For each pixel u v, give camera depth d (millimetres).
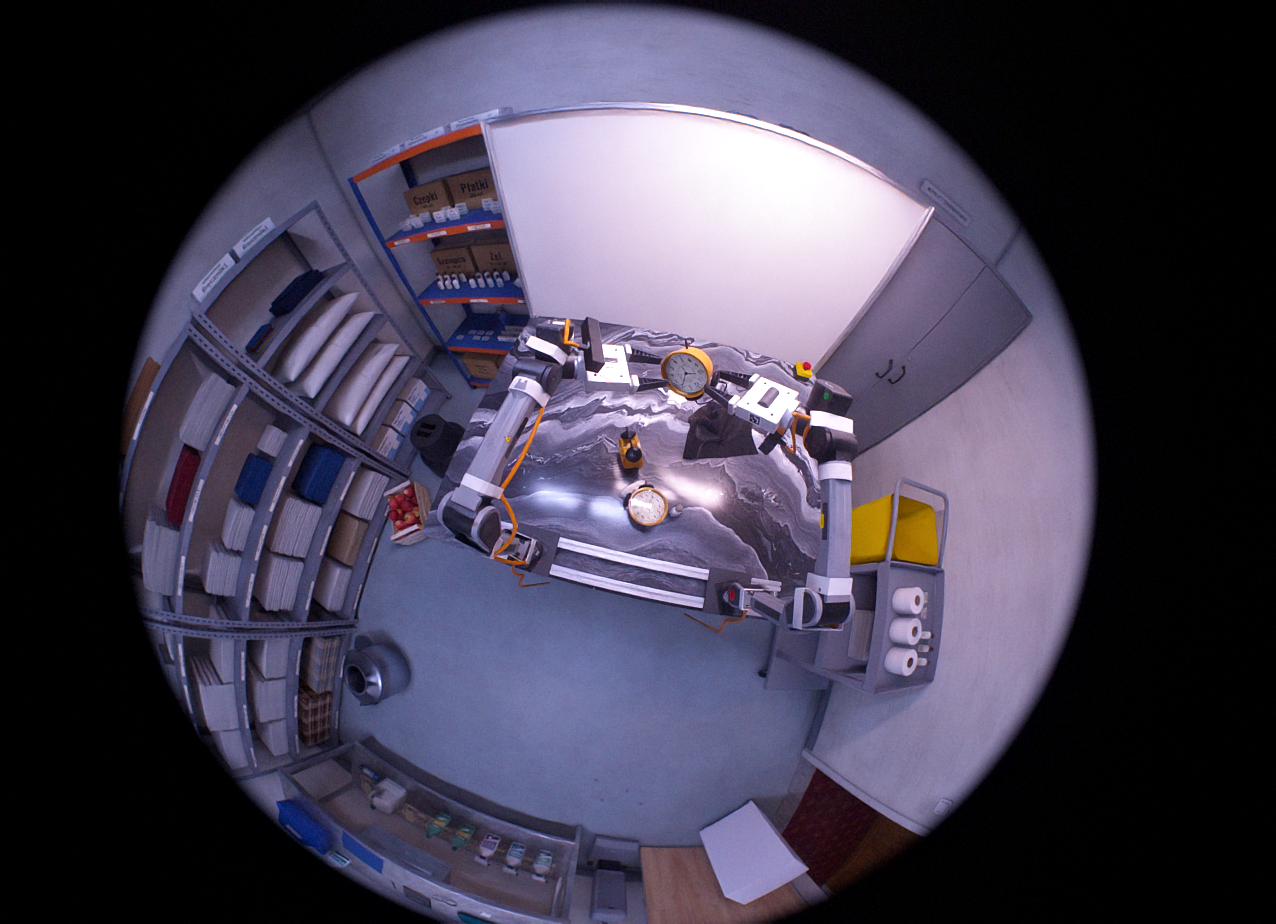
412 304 1804
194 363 386
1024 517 355
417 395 1910
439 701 1282
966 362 624
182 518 338
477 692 1326
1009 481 458
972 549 615
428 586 1575
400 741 1121
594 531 838
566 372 512
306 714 830
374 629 1437
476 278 1331
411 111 411
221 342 401
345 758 951
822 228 536
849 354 962
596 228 773
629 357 574
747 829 711
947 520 735
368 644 1382
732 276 826
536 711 1294
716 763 1120
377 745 1073
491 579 1604
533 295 1114
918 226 332
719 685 1336
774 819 839
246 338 677
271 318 791
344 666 1066
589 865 706
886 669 620
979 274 301
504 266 1273
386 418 1747
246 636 576
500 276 1319
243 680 456
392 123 441
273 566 886
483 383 2069
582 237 815
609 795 1053
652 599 759
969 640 468
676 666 1397
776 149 369
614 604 1548
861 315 732
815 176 394
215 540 646
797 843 650
